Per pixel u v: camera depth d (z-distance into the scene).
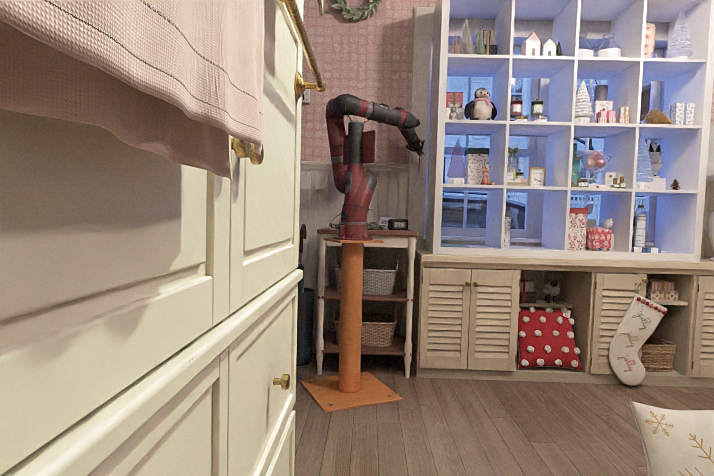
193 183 0.457
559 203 2.728
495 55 2.584
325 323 3.038
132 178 0.339
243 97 0.368
